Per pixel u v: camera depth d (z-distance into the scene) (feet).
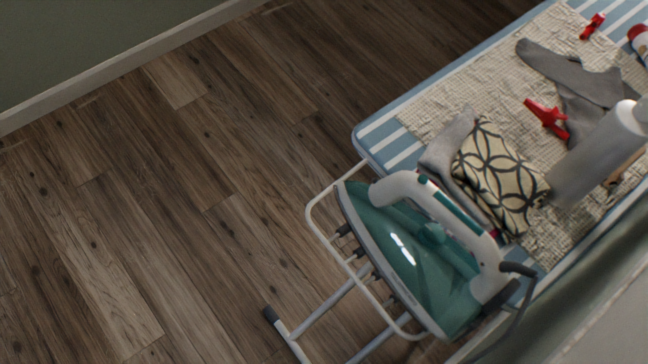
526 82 3.375
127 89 7.134
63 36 6.257
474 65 3.442
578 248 2.818
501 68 3.429
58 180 6.485
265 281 5.846
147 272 5.915
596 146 2.617
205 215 6.237
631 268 2.666
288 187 6.399
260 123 6.849
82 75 6.856
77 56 6.612
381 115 3.258
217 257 5.987
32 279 5.894
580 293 3.229
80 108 6.994
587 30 3.544
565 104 3.232
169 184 6.439
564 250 2.809
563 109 3.234
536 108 3.197
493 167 2.958
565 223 2.886
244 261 5.960
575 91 3.317
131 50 7.042
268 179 6.455
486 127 3.037
